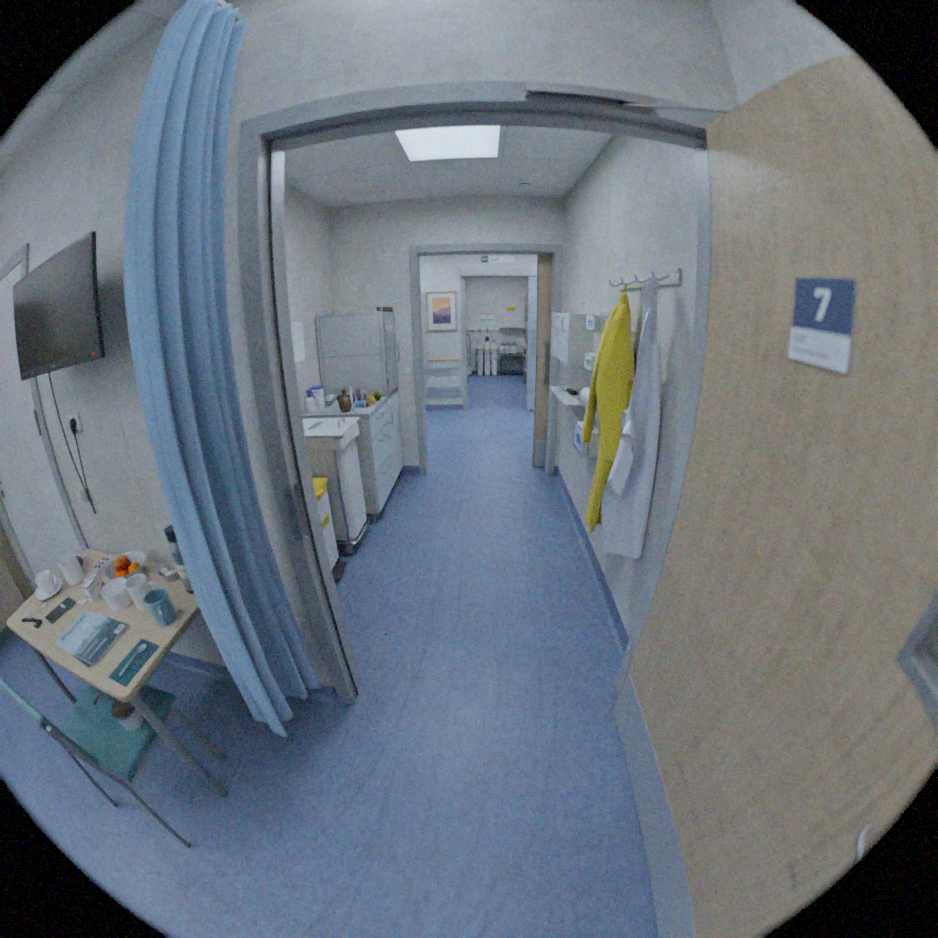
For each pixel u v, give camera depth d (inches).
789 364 21.87
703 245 34.08
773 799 15.93
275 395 38.62
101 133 25.02
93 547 50.79
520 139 67.93
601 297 84.67
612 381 65.54
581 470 109.62
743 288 26.25
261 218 31.89
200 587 31.75
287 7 20.97
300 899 25.38
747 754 21.24
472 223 115.86
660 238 51.04
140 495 45.30
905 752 6.22
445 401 242.08
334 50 24.51
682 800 28.31
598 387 67.76
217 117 24.31
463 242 118.46
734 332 28.51
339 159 74.05
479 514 121.54
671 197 45.02
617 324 63.05
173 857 24.55
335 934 21.04
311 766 46.22
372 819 39.16
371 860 33.11
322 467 91.78
